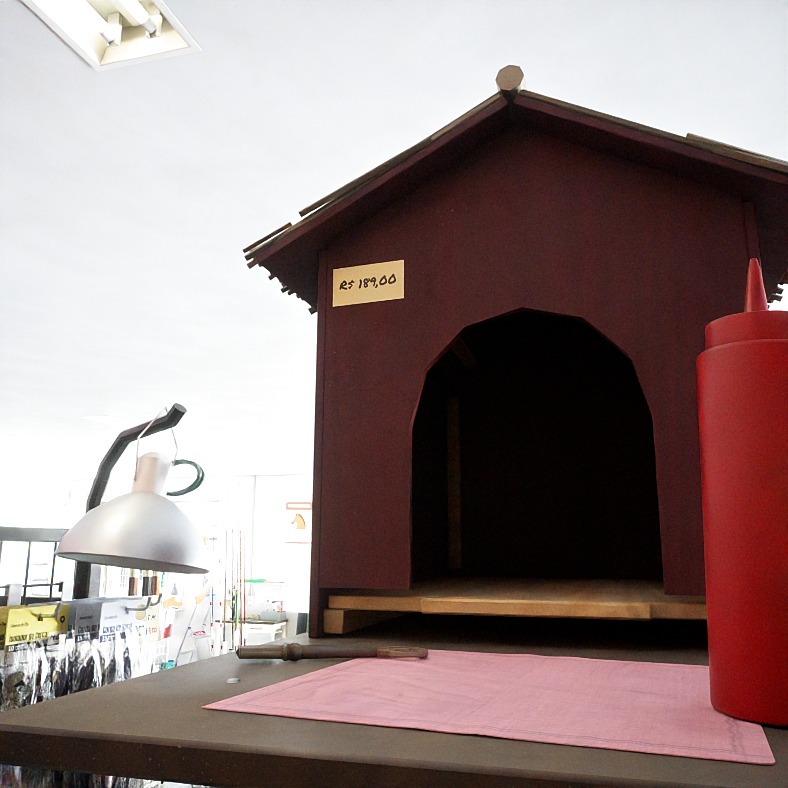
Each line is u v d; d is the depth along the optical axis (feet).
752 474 1.042
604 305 1.913
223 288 10.390
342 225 2.128
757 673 0.996
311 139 6.613
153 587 16.337
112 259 9.378
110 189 7.555
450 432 3.690
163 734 0.925
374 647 1.581
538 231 2.005
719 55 5.463
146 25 5.232
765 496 1.028
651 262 1.901
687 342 1.836
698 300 1.849
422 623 2.377
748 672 1.004
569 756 0.837
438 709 1.064
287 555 34.849
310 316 11.606
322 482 2.032
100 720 0.998
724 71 5.644
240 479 36.349
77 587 3.589
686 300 1.857
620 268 1.921
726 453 1.074
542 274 1.977
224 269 9.687
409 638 1.964
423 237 2.098
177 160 6.985
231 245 8.923
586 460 3.534
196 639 34.048
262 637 34.366
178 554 3.079
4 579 34.878
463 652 1.676
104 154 6.887
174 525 3.157
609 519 3.450
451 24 5.160
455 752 0.851
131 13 5.124
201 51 5.456
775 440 1.037
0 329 12.400
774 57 5.481
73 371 15.294
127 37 5.582
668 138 1.841
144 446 26.318
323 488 2.027
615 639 1.972
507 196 2.051
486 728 0.951
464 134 2.013
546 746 0.880
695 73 5.669
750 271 1.169
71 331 12.487
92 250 9.099
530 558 3.514
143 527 3.062
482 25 5.168
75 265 9.584
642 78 5.733
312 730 0.951
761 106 6.082
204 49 5.434
